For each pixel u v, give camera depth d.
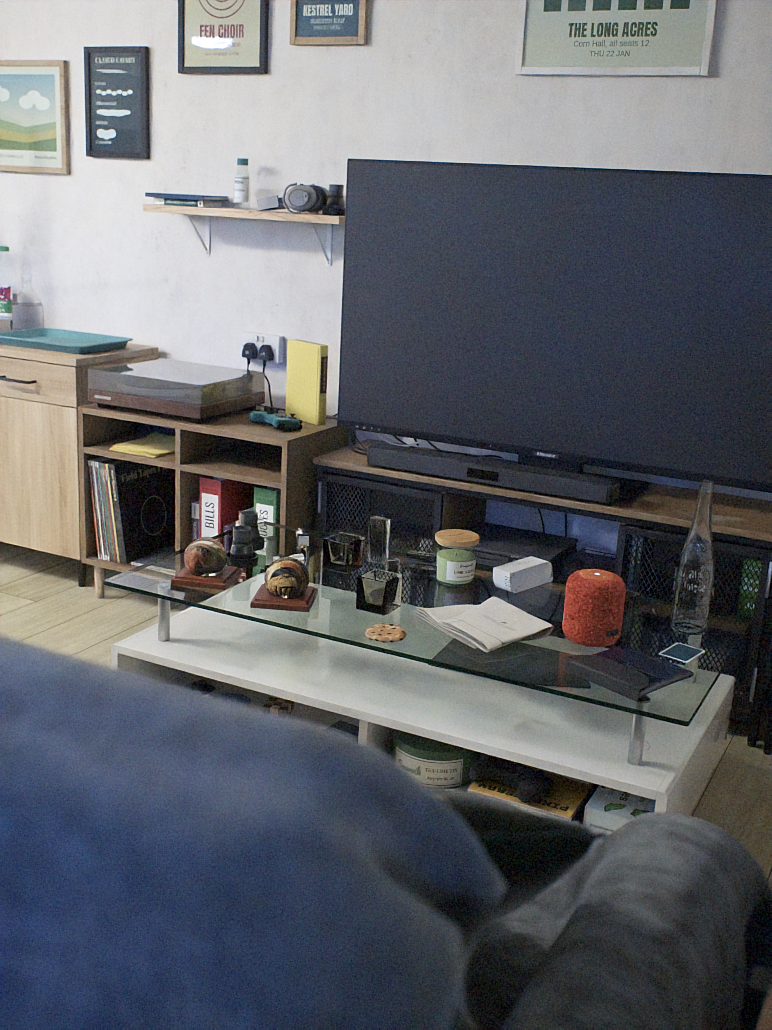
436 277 3.144
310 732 0.754
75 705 0.790
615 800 2.228
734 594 2.922
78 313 4.028
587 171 2.896
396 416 3.293
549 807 2.220
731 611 2.920
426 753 2.354
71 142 3.880
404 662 2.598
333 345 3.596
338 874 0.670
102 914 0.711
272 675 2.493
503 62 3.160
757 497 3.108
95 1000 0.726
